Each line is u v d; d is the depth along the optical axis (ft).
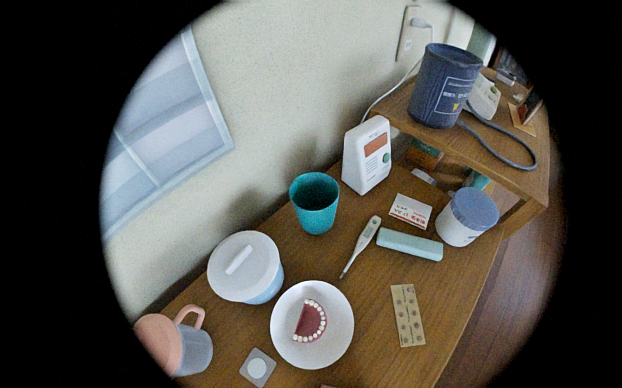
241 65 0.743
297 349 0.889
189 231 1.001
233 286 0.803
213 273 0.828
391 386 0.832
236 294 0.793
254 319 0.981
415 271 1.137
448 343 0.930
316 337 0.885
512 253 3.835
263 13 0.669
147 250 0.850
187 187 0.863
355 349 0.921
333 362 0.834
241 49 0.703
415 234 1.268
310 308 0.978
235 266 0.827
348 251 1.196
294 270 1.127
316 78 1.086
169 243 0.936
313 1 0.778
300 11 0.771
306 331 0.928
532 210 1.147
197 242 1.085
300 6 0.754
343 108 1.445
